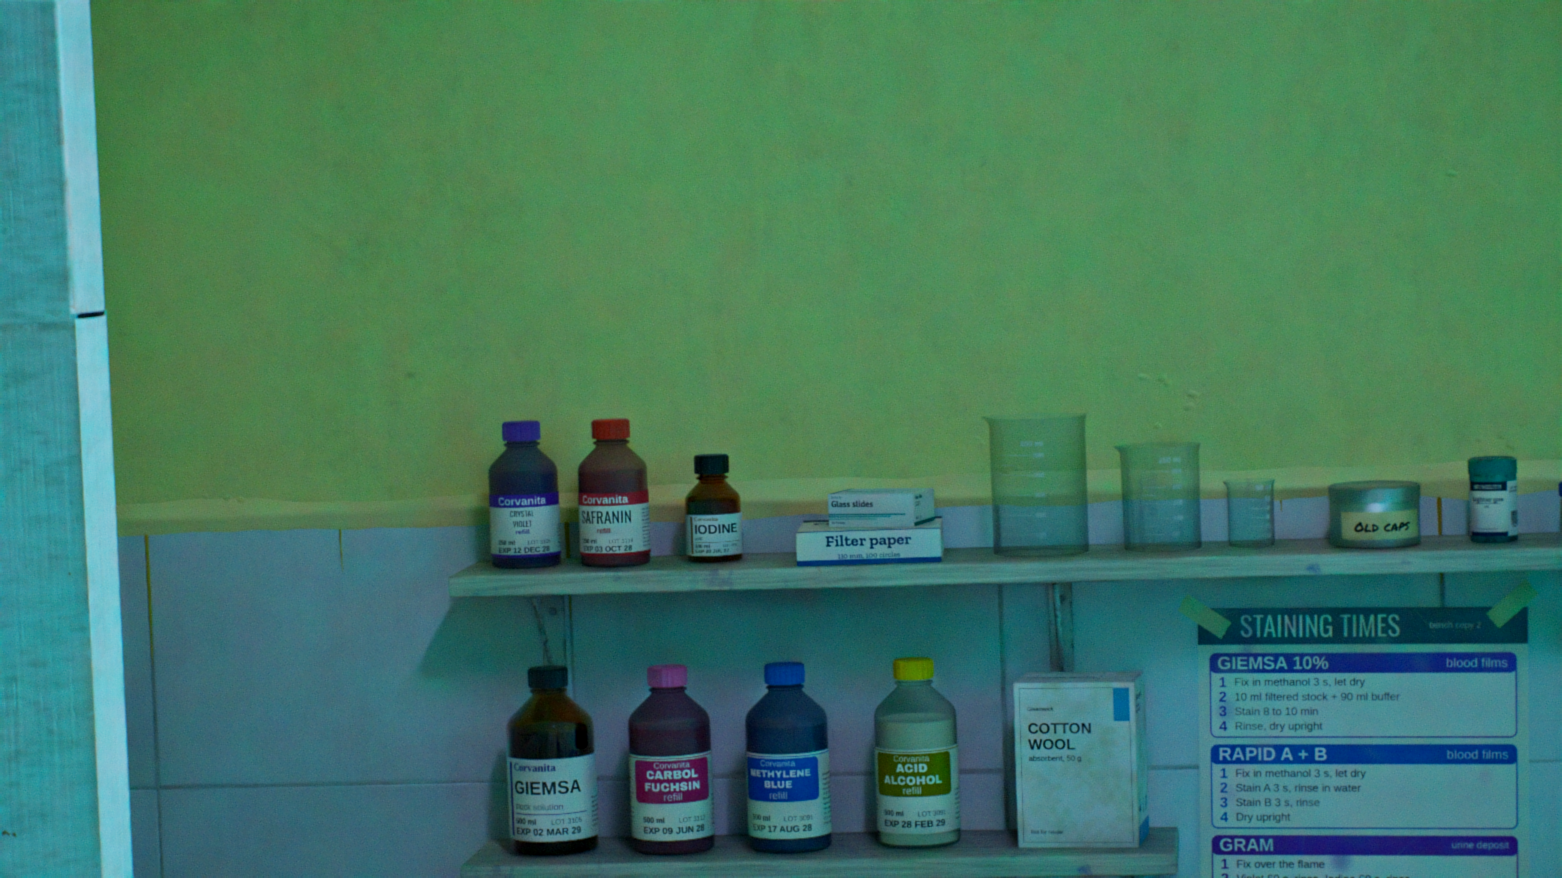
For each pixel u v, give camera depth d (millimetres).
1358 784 3537
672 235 3587
